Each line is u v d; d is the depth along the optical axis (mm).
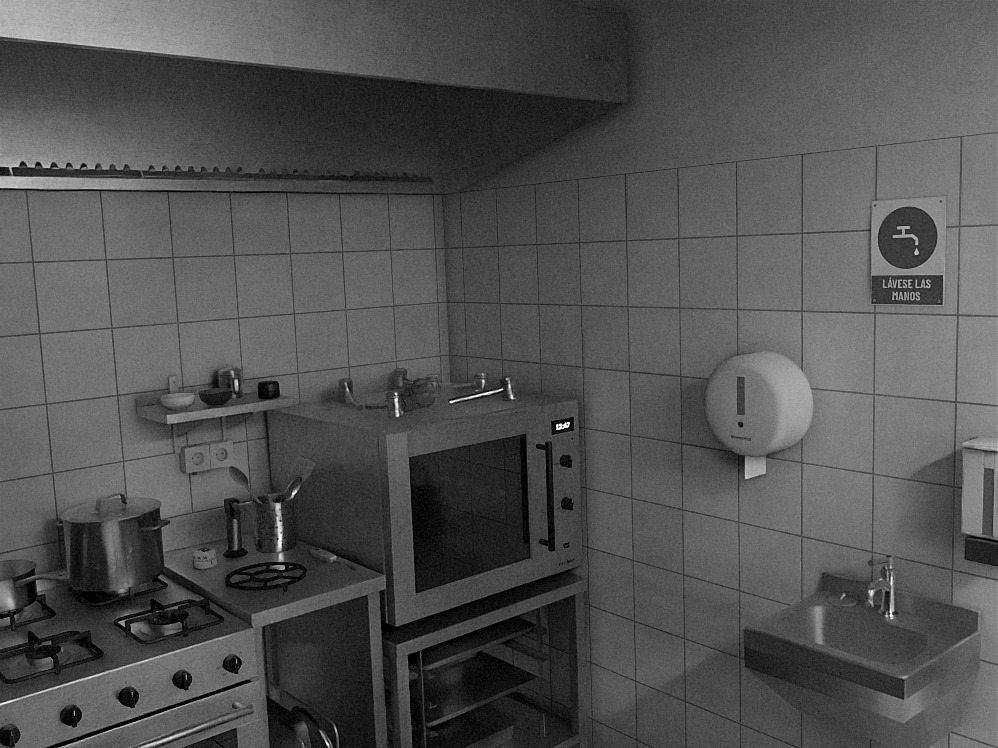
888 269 2324
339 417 2953
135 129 2826
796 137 2477
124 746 2212
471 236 3506
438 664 2942
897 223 2295
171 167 2903
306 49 2162
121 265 2868
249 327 3147
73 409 2807
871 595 2293
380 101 3361
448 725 3347
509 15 2535
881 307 2352
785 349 2568
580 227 3089
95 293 2825
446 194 3590
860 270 2383
